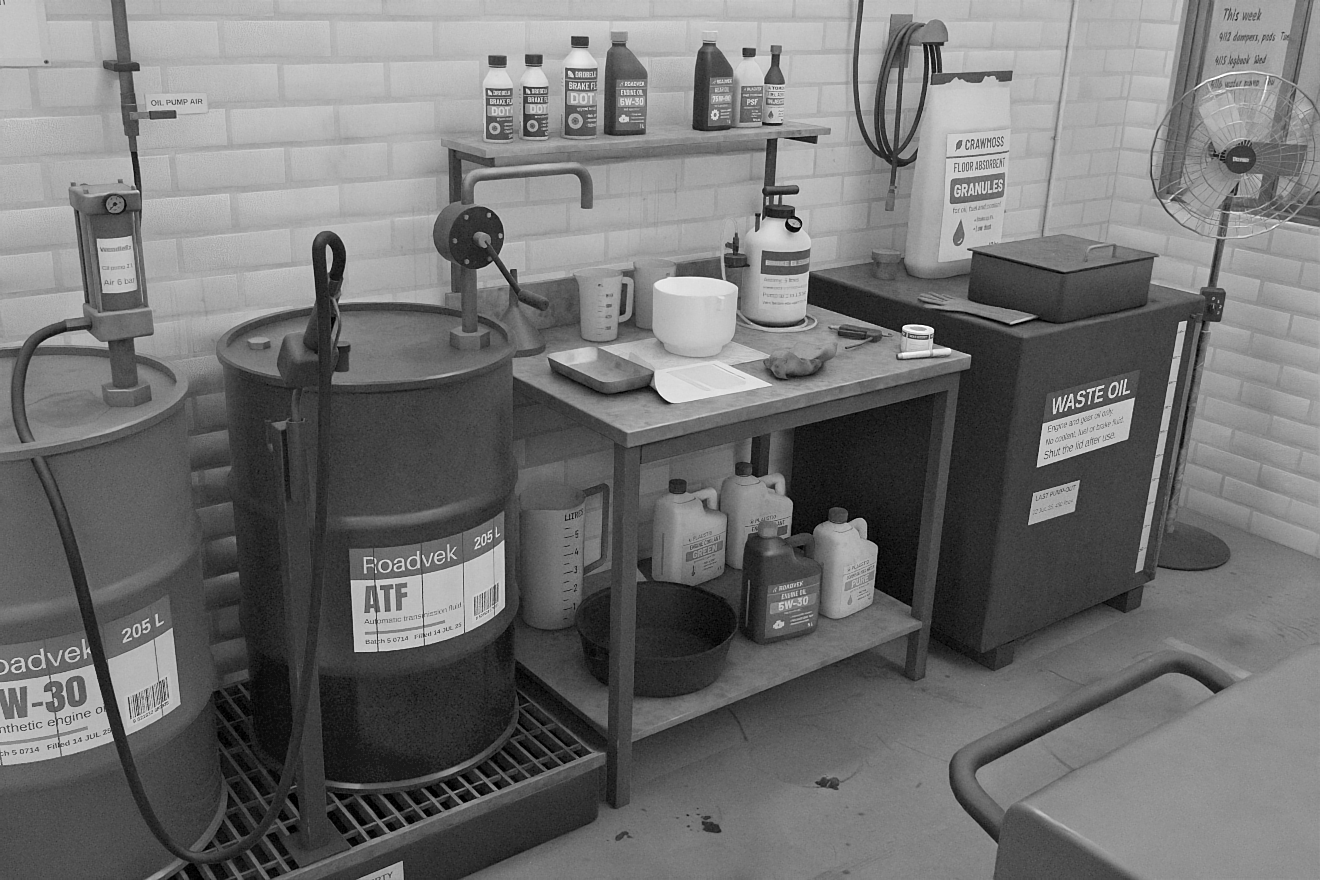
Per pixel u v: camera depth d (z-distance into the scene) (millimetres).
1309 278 4135
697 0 3301
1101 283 3318
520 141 2934
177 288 2714
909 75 3843
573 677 3064
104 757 2206
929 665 3532
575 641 3225
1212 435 4502
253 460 2460
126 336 2165
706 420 2677
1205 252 4400
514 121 3083
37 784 2157
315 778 2408
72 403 2219
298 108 2759
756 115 3318
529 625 3294
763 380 2904
